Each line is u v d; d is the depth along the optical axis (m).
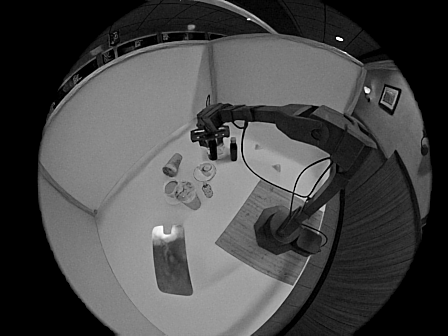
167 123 0.774
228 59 0.618
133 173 0.613
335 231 0.988
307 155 0.677
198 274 0.322
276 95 0.701
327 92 0.443
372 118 0.655
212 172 0.592
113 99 0.298
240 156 0.666
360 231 0.563
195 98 0.856
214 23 0.895
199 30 1.027
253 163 0.633
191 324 0.159
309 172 0.594
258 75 0.641
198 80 0.749
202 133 0.412
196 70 0.660
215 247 0.391
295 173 0.591
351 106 0.367
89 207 0.344
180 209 0.482
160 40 0.724
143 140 0.661
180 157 0.616
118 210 0.448
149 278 0.273
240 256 0.363
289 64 0.451
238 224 0.437
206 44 0.506
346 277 0.374
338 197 1.259
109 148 0.431
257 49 0.456
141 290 0.218
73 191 0.196
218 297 0.266
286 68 0.488
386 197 0.356
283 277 0.299
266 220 0.435
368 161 0.763
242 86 0.789
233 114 0.198
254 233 0.414
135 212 0.455
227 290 0.286
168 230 0.421
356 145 0.060
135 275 0.260
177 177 0.586
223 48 0.535
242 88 0.805
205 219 0.459
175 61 0.467
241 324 0.178
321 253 0.870
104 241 0.310
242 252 0.372
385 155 0.423
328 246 0.899
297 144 0.742
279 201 0.490
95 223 0.351
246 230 0.422
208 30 1.149
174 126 0.850
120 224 0.401
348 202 1.003
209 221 0.454
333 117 0.083
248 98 0.857
